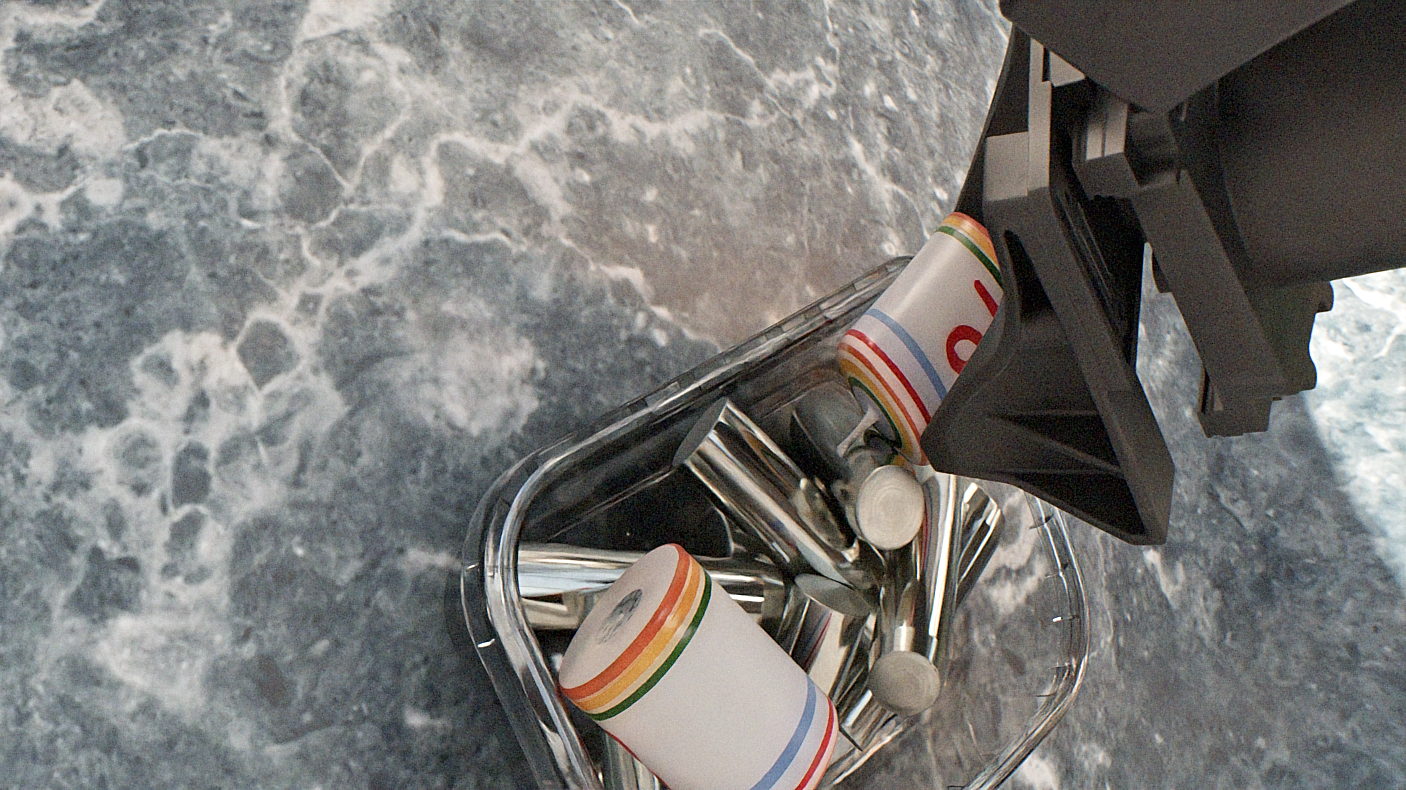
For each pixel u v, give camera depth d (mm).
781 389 355
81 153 358
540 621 317
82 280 352
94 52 363
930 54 382
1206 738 346
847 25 380
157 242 354
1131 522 202
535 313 356
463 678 340
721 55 374
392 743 336
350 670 339
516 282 357
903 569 275
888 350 269
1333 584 357
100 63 362
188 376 349
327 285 354
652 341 356
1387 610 356
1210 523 359
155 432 346
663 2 375
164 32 365
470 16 370
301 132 361
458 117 364
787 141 370
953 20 386
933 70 381
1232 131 157
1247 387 176
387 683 339
